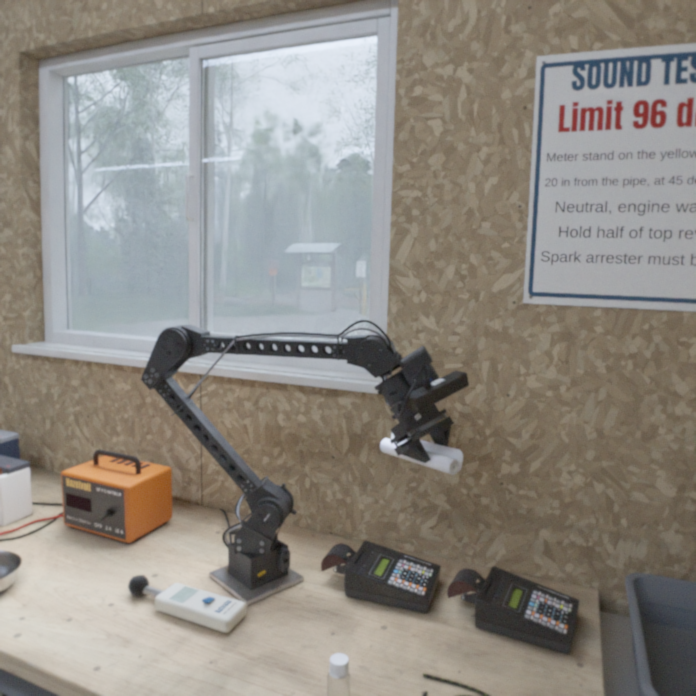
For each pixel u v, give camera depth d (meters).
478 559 1.268
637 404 1.110
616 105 1.064
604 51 1.061
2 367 1.807
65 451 1.735
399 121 1.231
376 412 1.325
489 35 1.141
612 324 1.112
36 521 1.396
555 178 1.120
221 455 1.173
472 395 1.234
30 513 1.438
